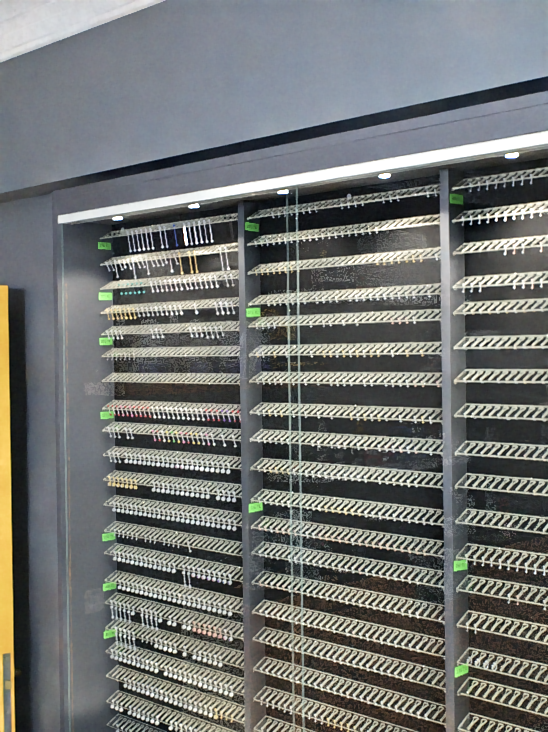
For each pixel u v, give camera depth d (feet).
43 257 9.147
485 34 5.627
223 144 7.067
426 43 5.896
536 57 5.417
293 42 6.605
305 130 6.624
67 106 8.314
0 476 8.935
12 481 9.556
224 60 7.047
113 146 7.909
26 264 9.335
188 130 7.312
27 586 9.412
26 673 9.448
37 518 9.282
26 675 9.449
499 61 5.570
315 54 6.477
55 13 8.219
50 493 9.134
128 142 7.782
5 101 8.943
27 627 9.424
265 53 6.778
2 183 8.998
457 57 5.754
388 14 6.079
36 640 9.326
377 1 6.134
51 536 9.134
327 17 6.404
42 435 9.205
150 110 7.597
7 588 8.976
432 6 5.864
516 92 5.711
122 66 7.816
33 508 9.323
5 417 8.965
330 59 6.393
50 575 9.155
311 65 6.502
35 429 9.280
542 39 5.391
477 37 5.663
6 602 8.970
